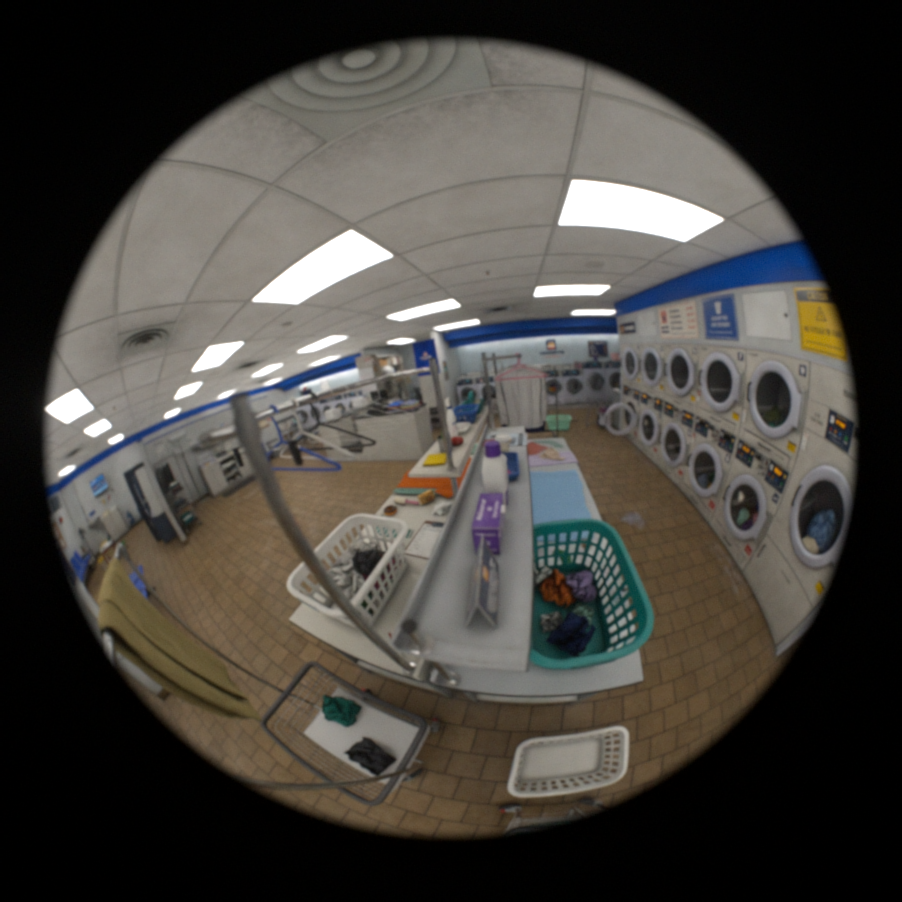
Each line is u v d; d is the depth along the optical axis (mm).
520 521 734
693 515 1666
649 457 3082
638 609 425
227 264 677
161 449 2898
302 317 2260
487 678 508
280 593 1722
